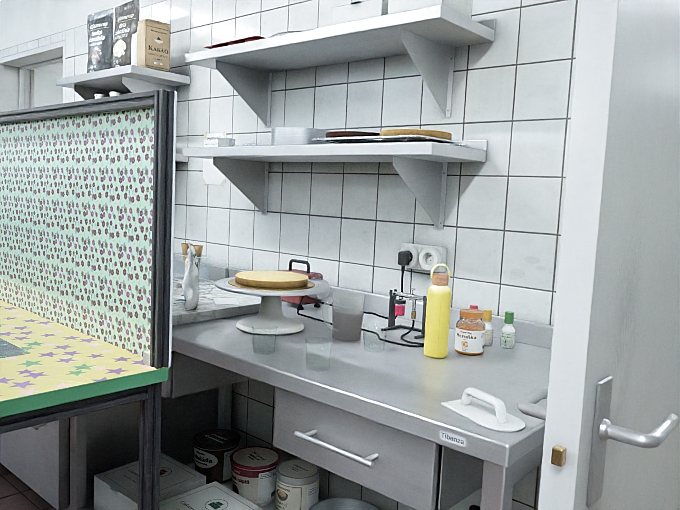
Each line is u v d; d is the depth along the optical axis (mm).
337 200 2112
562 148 1593
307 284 1697
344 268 2105
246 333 1637
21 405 1122
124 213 1447
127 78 2546
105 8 3090
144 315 1406
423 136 1568
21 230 1861
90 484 2140
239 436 2332
